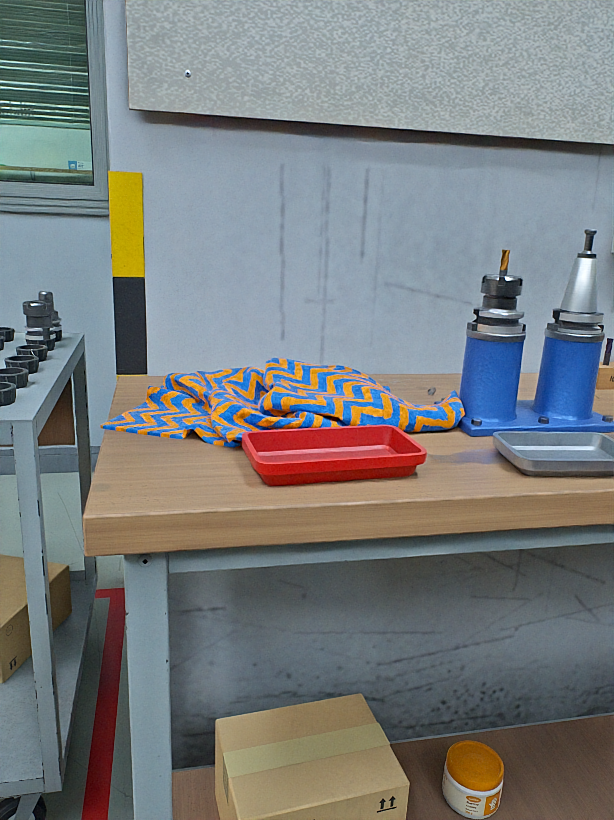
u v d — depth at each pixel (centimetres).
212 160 96.5
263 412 79.0
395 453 72.3
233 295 102.8
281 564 65.9
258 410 86.2
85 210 263.7
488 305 81.6
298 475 63.7
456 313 111.4
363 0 92.2
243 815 91.8
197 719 124.4
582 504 66.4
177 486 62.8
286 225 101.4
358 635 126.4
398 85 96.4
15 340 154.0
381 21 93.5
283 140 97.8
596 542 73.3
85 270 272.1
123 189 95.0
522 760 123.7
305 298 105.3
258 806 93.2
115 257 97.4
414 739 136.9
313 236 102.7
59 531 241.1
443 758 123.3
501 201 107.3
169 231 98.2
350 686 129.6
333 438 72.8
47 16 256.4
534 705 141.1
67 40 260.4
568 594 134.2
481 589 129.3
